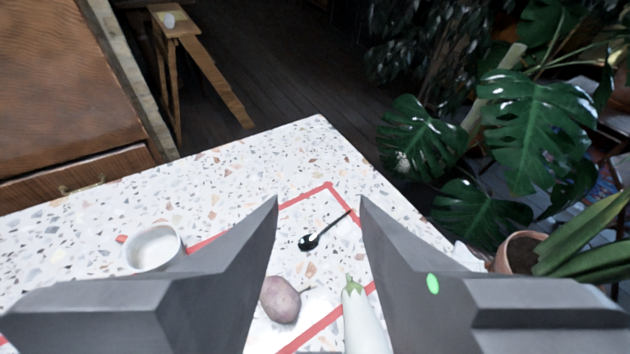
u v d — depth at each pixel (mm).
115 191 658
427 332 66
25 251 545
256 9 3681
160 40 1491
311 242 617
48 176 680
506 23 2160
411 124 1111
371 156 1958
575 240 755
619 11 1152
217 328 70
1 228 571
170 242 541
